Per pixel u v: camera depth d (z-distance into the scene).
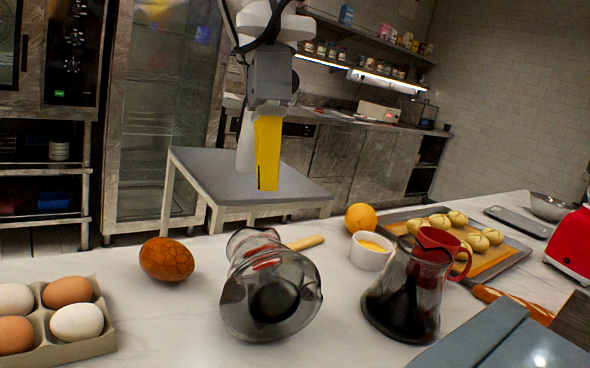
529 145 3.253
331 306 0.534
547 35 3.064
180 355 0.385
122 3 1.516
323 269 0.630
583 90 2.860
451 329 0.539
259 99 0.399
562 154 3.025
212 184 0.951
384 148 3.190
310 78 3.256
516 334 0.188
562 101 3.004
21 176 2.103
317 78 3.307
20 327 0.309
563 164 3.020
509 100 3.383
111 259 0.518
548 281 0.781
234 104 2.229
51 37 1.408
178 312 0.449
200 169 1.044
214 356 0.395
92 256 0.512
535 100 3.191
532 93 3.209
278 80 0.402
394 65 3.607
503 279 0.745
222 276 0.545
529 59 3.210
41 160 1.677
